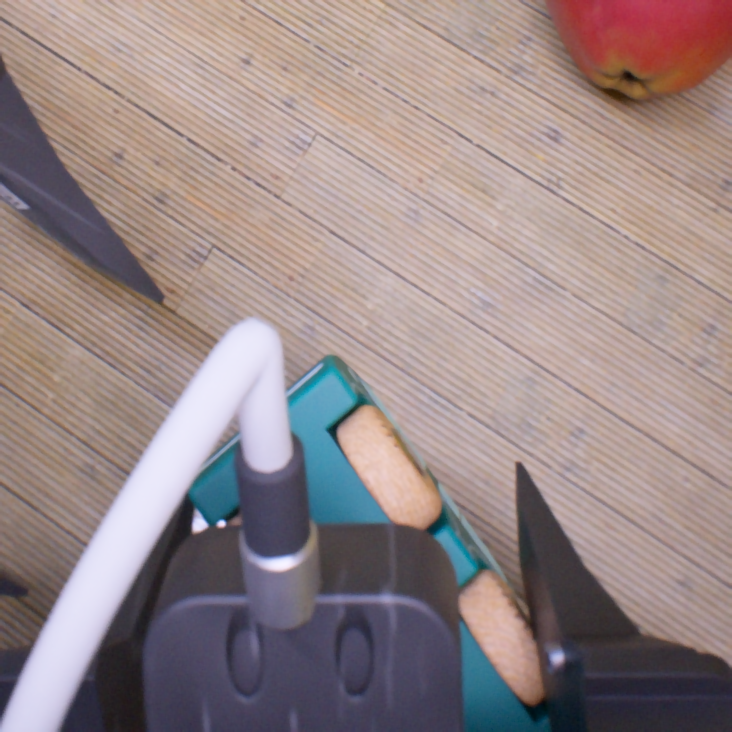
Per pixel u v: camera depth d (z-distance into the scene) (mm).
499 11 516
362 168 507
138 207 509
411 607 234
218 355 209
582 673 315
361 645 238
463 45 515
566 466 478
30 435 493
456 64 513
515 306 491
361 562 245
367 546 250
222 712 240
